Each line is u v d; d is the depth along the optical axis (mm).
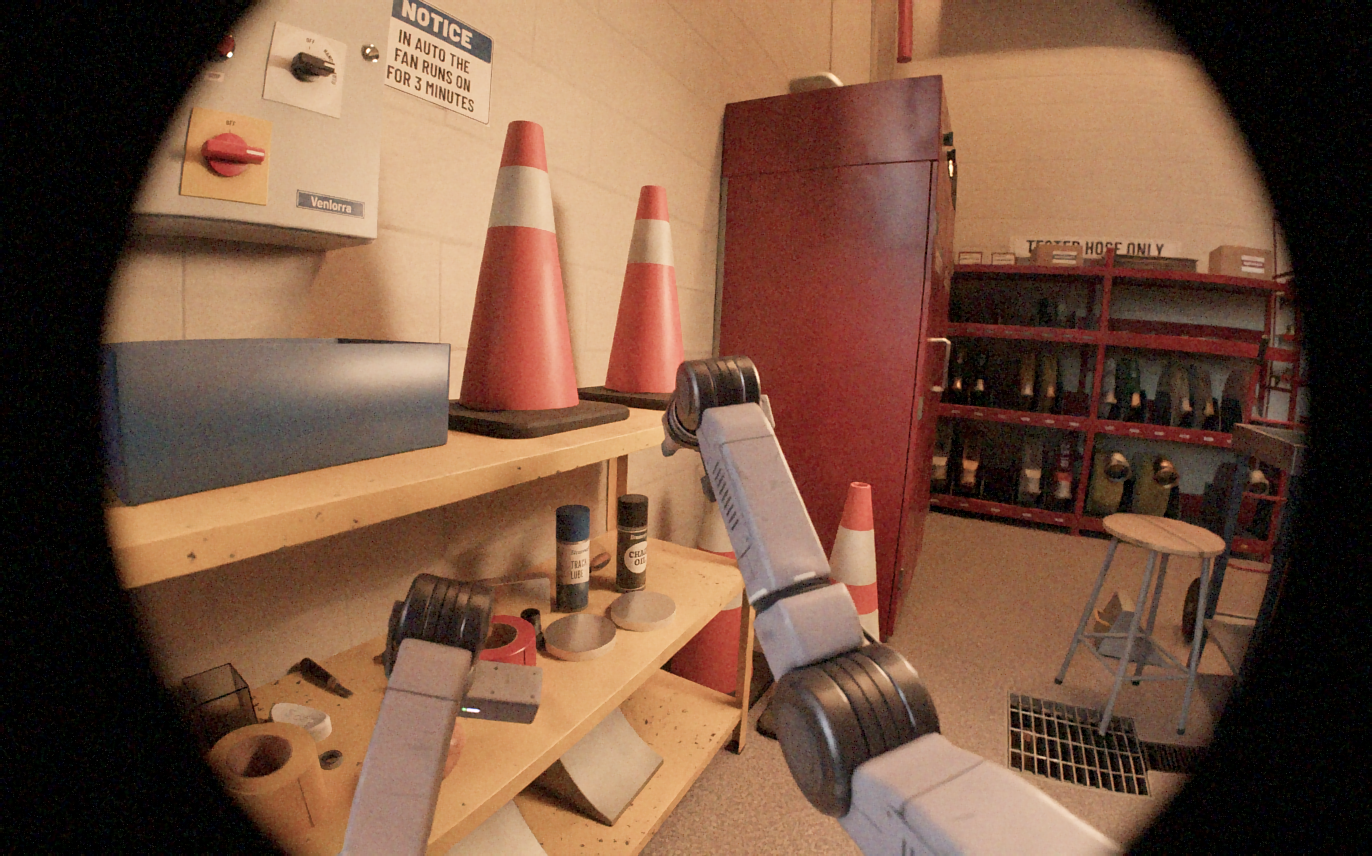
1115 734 1441
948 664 1748
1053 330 3026
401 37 790
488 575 1105
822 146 1642
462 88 910
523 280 750
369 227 666
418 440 579
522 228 750
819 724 317
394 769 323
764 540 413
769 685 1608
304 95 560
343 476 463
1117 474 2940
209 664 634
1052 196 3408
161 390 344
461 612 419
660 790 1034
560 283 805
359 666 786
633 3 1297
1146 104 3033
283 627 737
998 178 3559
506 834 821
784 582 397
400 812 307
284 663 738
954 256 3417
